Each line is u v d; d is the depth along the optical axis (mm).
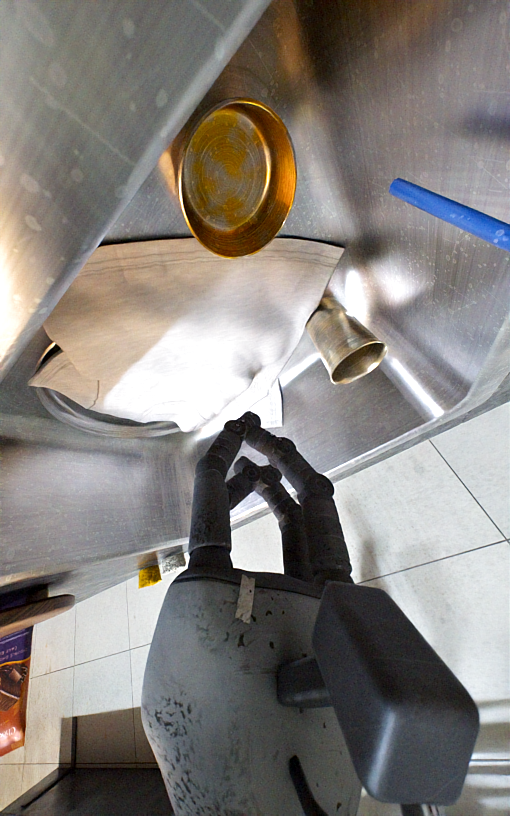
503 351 182
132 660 653
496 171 103
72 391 313
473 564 356
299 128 182
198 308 261
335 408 396
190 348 302
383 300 315
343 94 150
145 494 432
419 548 393
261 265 263
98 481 379
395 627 50
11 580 262
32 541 286
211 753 68
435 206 113
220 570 98
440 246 161
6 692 443
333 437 387
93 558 326
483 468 377
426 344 285
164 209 200
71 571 339
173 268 234
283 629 85
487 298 154
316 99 165
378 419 358
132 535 379
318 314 320
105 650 718
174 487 491
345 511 466
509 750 298
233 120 170
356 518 453
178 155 177
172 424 450
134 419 403
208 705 75
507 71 81
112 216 51
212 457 143
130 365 286
